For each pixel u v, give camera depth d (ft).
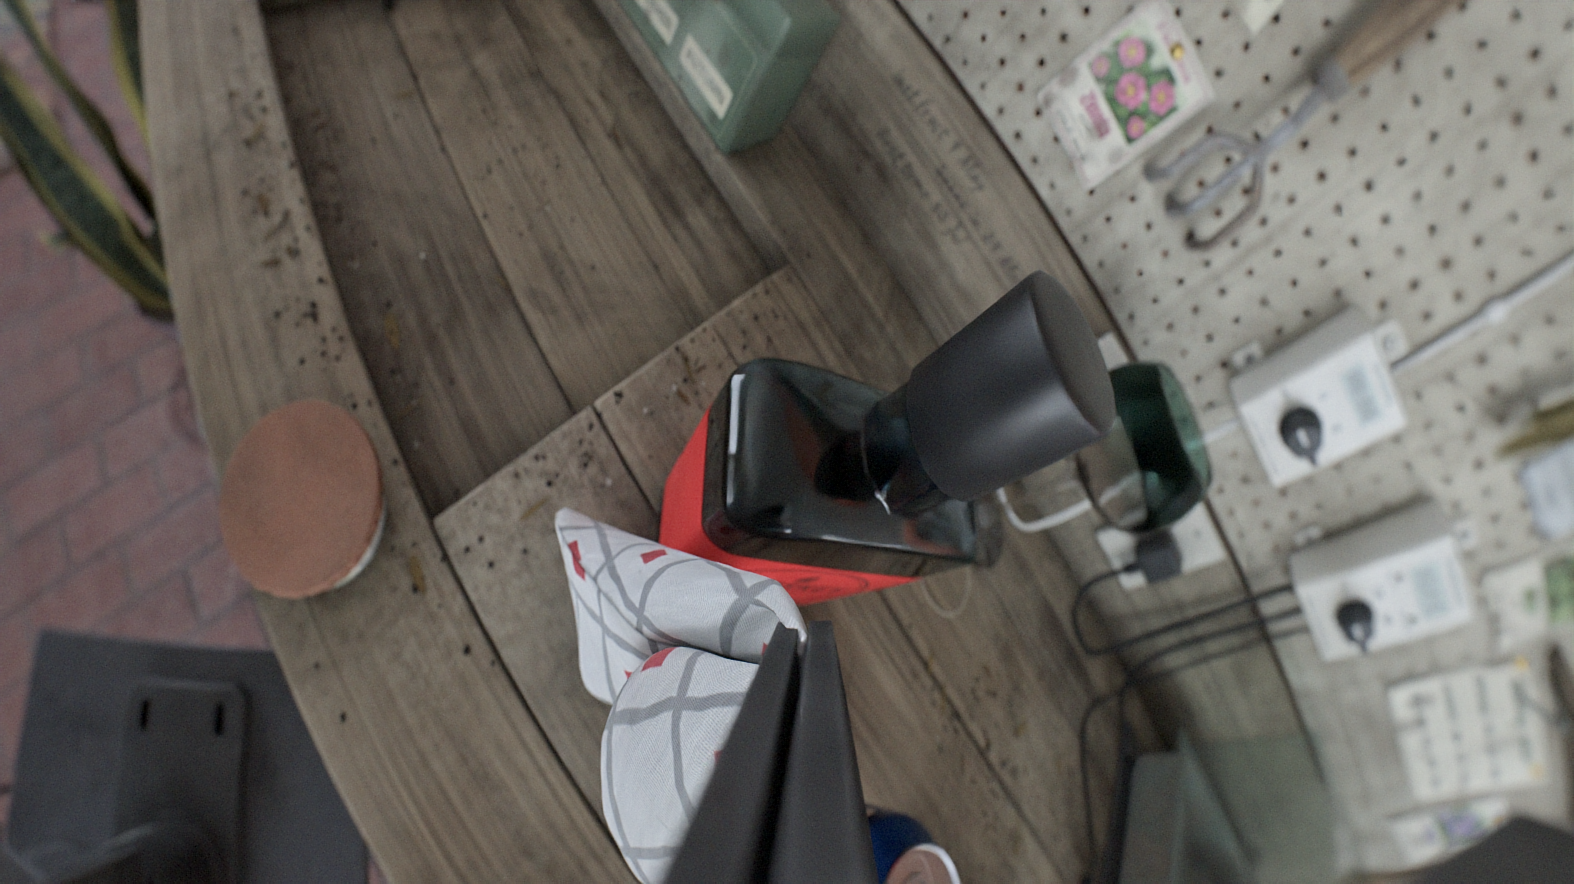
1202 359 1.061
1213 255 0.974
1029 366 0.349
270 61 0.814
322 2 1.039
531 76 1.321
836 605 0.999
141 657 0.537
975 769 0.979
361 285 0.850
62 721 0.412
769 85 1.306
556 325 1.052
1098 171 1.117
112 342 2.038
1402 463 0.724
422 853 0.491
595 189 1.269
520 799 0.586
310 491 0.505
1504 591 0.546
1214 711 1.227
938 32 1.295
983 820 0.927
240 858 0.510
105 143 1.389
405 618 0.611
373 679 0.553
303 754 0.644
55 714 0.408
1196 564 1.153
